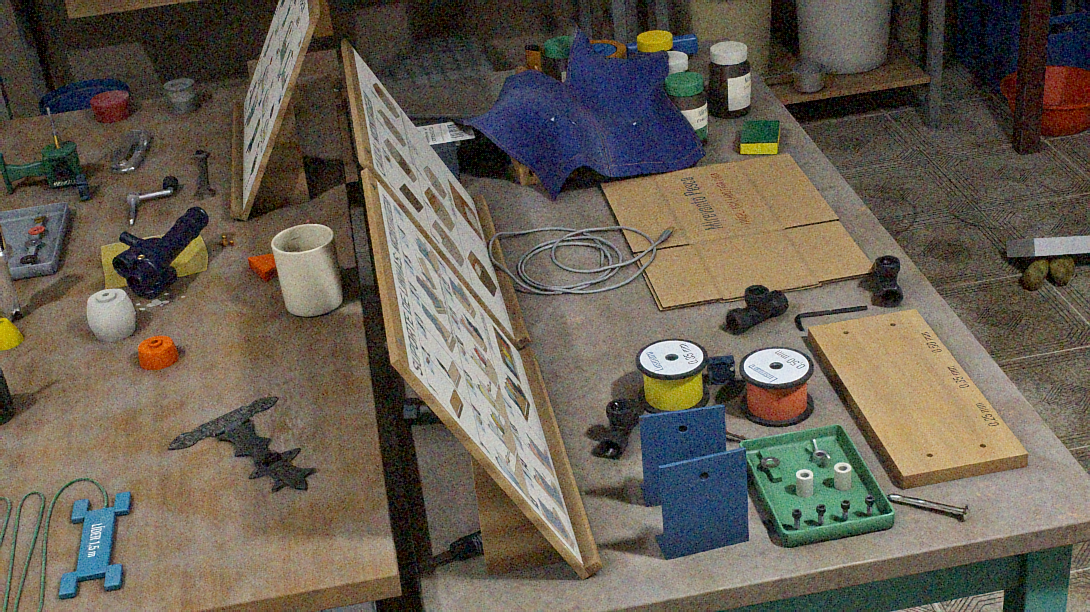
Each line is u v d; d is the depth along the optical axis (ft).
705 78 8.732
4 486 5.483
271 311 6.422
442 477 5.619
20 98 14.119
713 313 6.458
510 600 4.994
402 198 5.976
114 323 6.272
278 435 5.606
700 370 5.763
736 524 5.095
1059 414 10.036
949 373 5.799
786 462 5.484
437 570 5.161
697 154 7.674
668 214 7.241
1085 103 13.384
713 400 5.892
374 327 11.850
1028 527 5.072
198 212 6.857
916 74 13.872
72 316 6.545
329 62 13.251
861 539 5.098
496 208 7.521
